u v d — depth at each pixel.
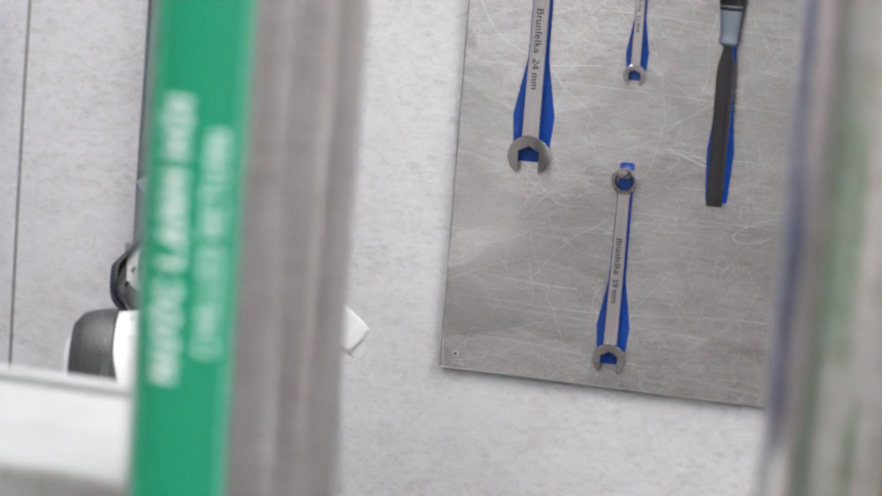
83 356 1.980
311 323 0.771
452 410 2.879
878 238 0.513
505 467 2.873
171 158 0.597
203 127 0.594
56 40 2.943
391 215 2.866
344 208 0.770
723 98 2.718
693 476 2.817
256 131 0.598
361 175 2.869
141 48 2.916
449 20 2.818
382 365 2.894
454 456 2.886
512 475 2.872
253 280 0.606
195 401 0.604
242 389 0.609
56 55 2.945
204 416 0.605
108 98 2.936
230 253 0.600
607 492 2.846
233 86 0.593
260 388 0.615
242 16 0.590
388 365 2.892
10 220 2.990
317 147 0.762
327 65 0.758
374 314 2.888
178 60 0.593
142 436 0.611
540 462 2.861
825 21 0.526
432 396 2.883
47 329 2.997
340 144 0.764
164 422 0.607
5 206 2.989
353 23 0.759
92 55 2.933
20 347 3.009
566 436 2.849
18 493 0.772
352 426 2.913
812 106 0.532
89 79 2.939
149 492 0.611
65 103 2.951
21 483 0.771
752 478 2.800
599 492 2.848
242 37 0.591
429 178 2.849
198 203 0.597
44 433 0.813
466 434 2.879
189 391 0.604
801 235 0.536
